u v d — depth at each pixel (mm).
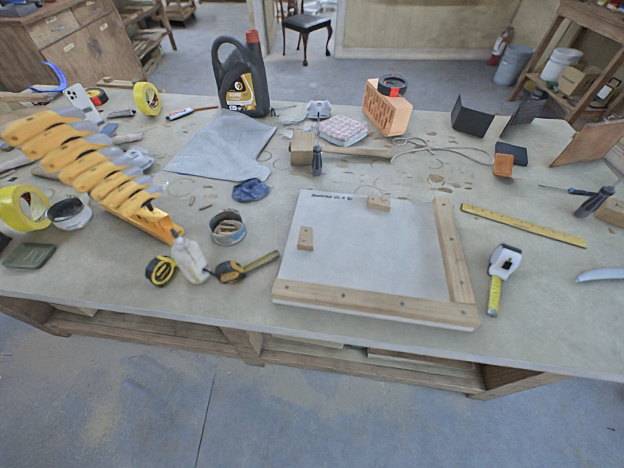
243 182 786
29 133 534
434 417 1170
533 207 776
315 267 624
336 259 638
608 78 2070
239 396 1218
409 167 891
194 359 1316
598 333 548
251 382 1253
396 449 1101
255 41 922
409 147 965
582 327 556
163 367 1292
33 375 1268
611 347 531
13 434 1128
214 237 667
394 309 535
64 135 558
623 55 1949
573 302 591
